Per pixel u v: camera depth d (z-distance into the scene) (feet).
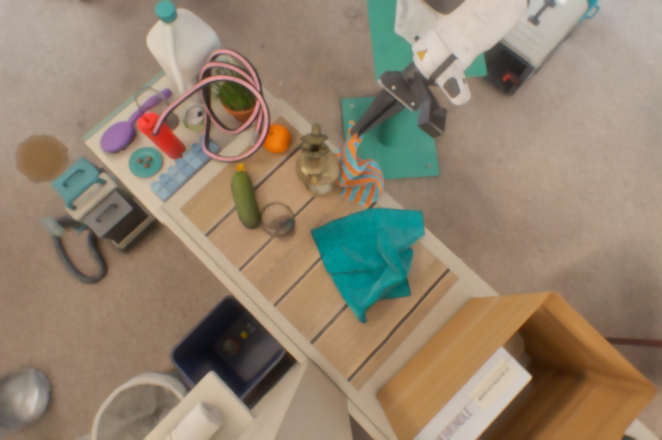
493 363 1.872
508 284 5.870
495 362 1.873
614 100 6.542
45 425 5.413
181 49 2.929
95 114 6.433
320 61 6.667
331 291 2.853
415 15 3.584
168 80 3.583
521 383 1.853
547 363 2.568
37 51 6.681
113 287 5.826
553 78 6.625
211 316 4.636
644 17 6.895
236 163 3.062
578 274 5.908
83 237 5.987
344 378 2.726
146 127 2.882
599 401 1.925
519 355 2.427
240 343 5.649
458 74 2.036
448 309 2.832
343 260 2.842
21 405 5.458
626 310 5.796
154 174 3.386
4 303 5.767
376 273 2.871
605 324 5.750
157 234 6.004
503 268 5.921
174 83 3.455
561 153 6.330
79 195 5.017
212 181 3.029
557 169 6.270
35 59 6.648
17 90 6.520
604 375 2.024
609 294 5.846
